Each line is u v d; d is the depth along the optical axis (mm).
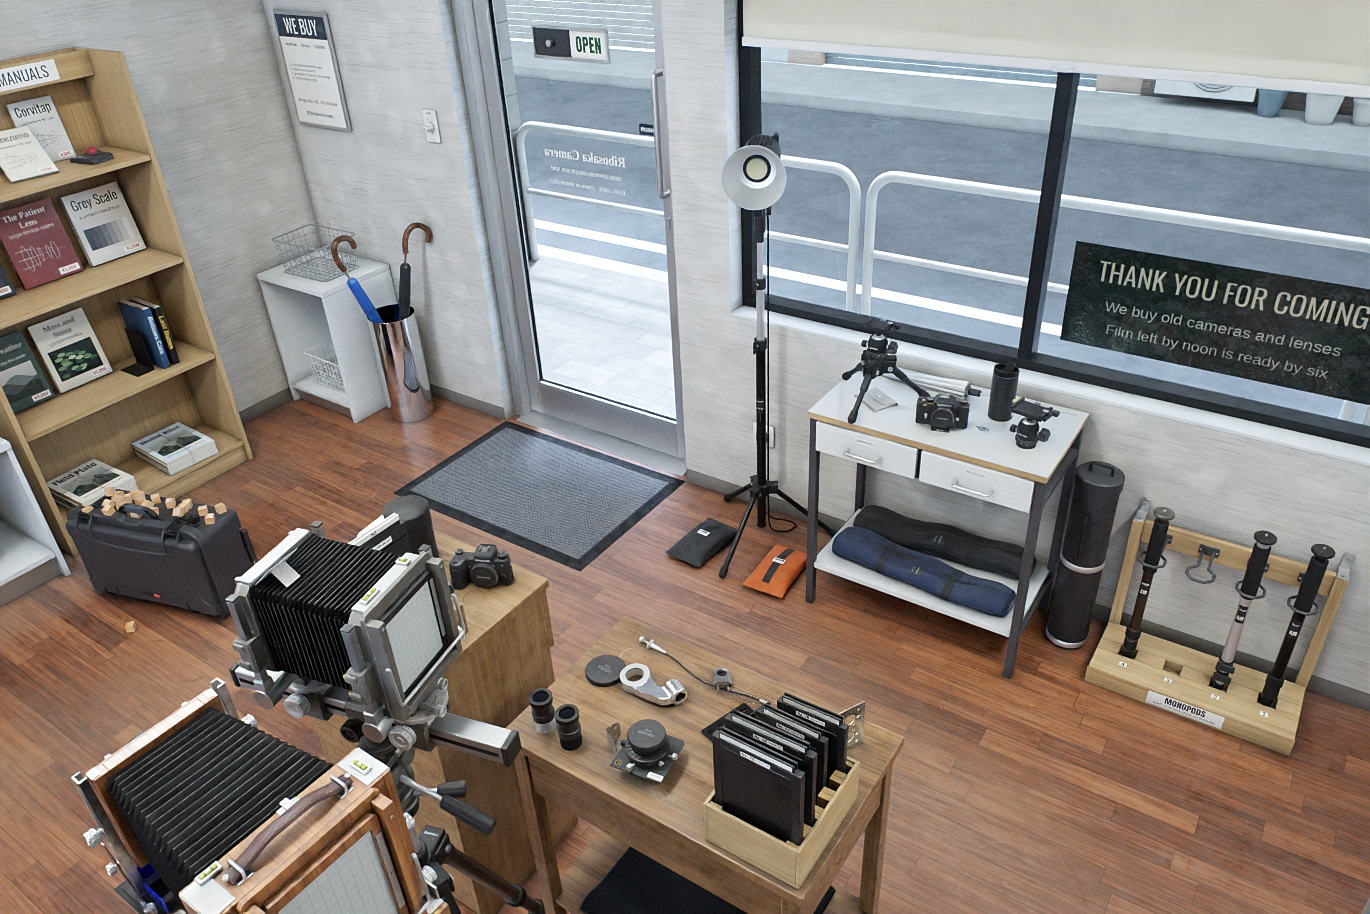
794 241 4921
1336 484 2547
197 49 3830
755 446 3622
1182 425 2702
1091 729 2773
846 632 3148
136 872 1262
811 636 3139
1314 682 2832
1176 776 2624
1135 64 2406
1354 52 2154
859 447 2845
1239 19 2245
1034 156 7805
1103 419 2823
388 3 3612
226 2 3873
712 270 3356
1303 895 2319
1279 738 2653
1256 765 2642
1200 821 2504
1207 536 2773
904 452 2765
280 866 1043
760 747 1435
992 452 2666
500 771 2225
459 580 2131
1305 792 2562
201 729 1254
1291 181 7063
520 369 4288
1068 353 4954
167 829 1124
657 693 1832
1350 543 2596
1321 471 2553
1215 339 2659
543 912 2300
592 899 2024
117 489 3436
